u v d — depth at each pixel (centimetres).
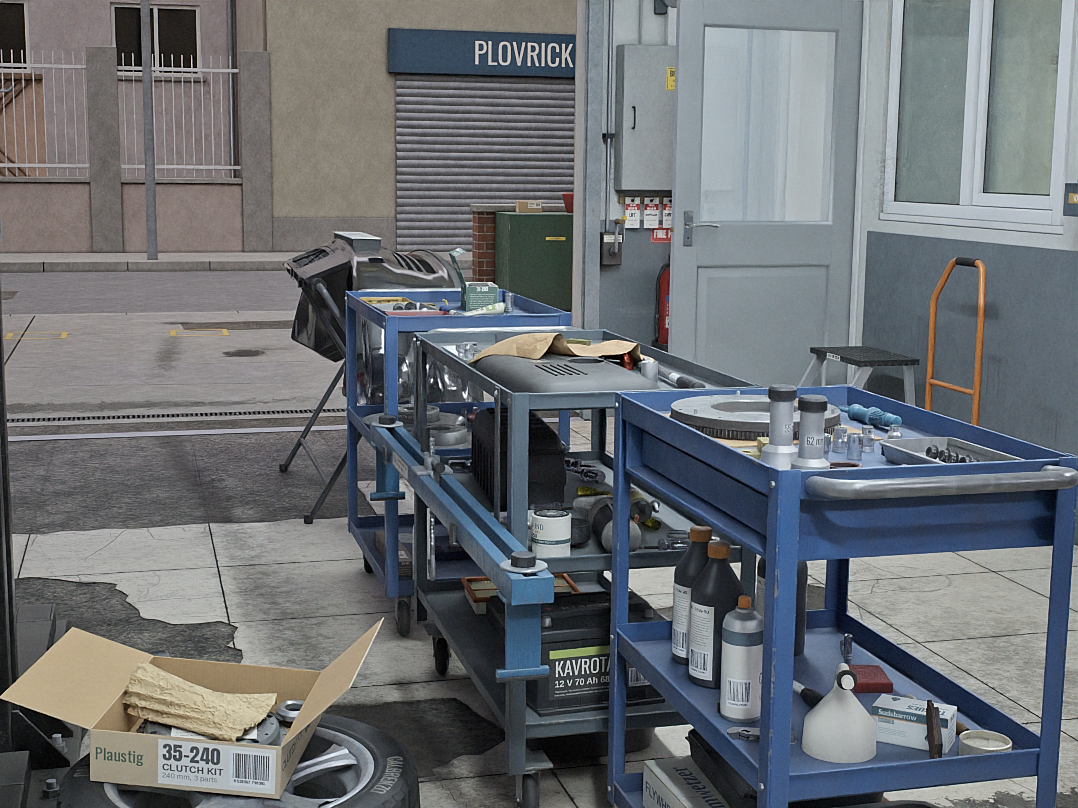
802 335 670.1
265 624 417.6
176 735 264.2
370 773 262.9
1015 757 213.0
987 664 390.9
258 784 254.9
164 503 564.7
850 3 651.7
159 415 759.6
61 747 319.9
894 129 633.6
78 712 258.5
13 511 549.2
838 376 678.2
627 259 756.3
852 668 253.7
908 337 623.8
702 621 246.7
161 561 481.7
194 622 418.7
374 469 631.6
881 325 646.2
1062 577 209.9
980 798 307.7
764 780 203.7
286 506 562.1
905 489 190.8
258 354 996.3
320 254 562.2
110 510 552.5
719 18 635.2
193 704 268.4
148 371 911.6
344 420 750.1
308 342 655.5
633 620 301.0
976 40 569.4
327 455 660.4
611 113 736.8
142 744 254.8
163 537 512.3
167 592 447.3
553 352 316.7
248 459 649.6
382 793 253.5
